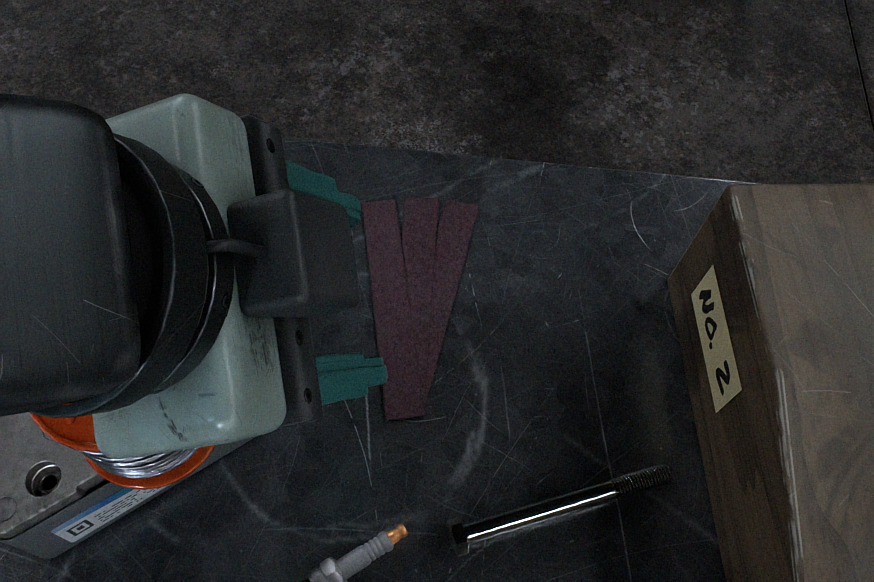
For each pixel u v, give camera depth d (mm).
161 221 173
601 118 1576
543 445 372
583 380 388
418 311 402
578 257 421
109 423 211
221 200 211
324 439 371
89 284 159
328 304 215
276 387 218
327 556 346
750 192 335
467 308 405
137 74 1602
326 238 219
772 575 299
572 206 437
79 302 157
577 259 421
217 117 217
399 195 437
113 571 341
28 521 302
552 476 365
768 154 1543
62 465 311
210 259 191
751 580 317
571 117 1575
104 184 166
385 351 391
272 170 242
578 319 404
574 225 431
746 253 321
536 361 392
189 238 178
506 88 1607
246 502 356
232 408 200
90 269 160
